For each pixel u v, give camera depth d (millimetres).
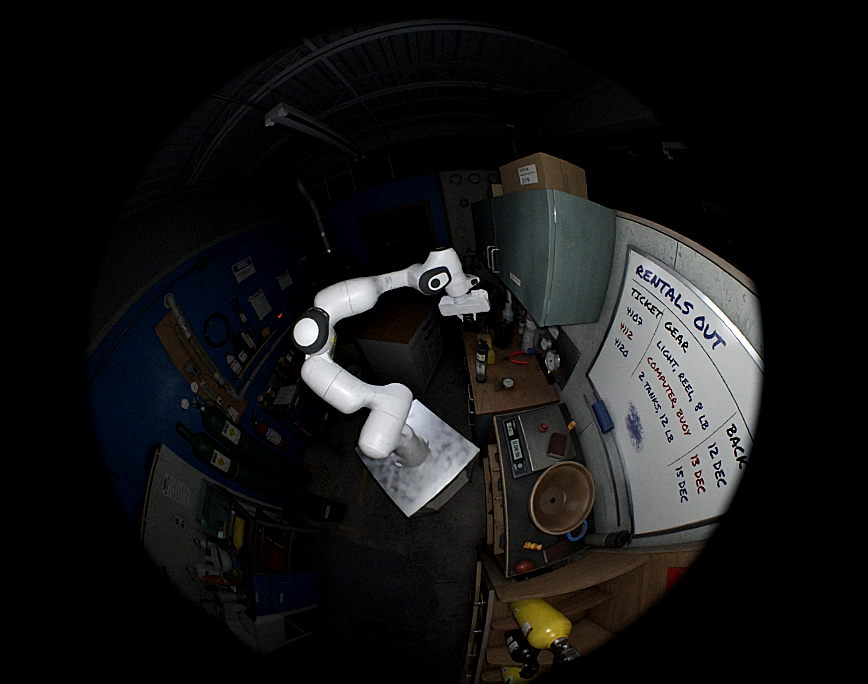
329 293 438
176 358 394
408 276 599
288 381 1400
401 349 1701
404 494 613
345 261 2057
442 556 826
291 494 1116
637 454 198
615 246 254
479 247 1091
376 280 529
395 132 963
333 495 1338
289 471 1220
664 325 137
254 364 1295
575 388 649
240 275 1041
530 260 462
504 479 572
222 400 844
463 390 2058
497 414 872
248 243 1035
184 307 449
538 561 248
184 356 480
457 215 1990
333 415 1829
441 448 747
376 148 1122
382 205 1908
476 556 756
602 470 357
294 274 1881
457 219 2032
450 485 1155
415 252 3816
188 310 498
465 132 923
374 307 2776
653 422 165
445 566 743
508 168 371
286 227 1551
